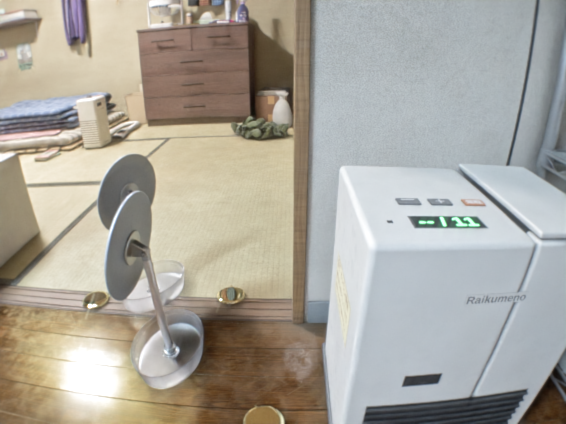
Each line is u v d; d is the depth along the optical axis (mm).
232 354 707
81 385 609
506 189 422
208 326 779
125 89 2901
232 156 1906
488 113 577
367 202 403
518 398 444
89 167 1809
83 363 659
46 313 785
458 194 427
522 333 379
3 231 970
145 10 2594
